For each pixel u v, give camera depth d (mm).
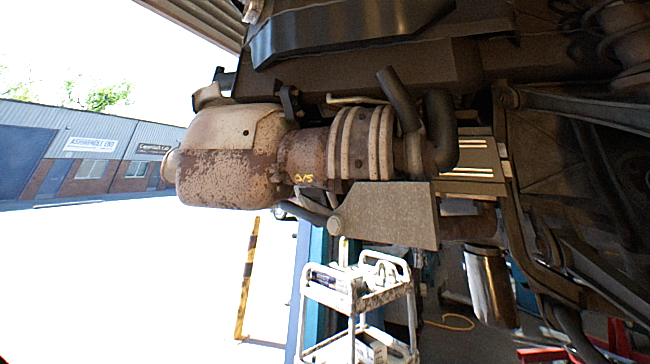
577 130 553
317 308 2616
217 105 731
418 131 500
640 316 352
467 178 538
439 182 581
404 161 467
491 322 617
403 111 483
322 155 516
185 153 624
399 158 485
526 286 511
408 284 1993
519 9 629
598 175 526
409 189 402
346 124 500
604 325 3802
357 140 473
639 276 471
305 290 1873
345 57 608
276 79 613
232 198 541
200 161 604
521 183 555
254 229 3394
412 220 384
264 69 676
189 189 582
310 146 534
